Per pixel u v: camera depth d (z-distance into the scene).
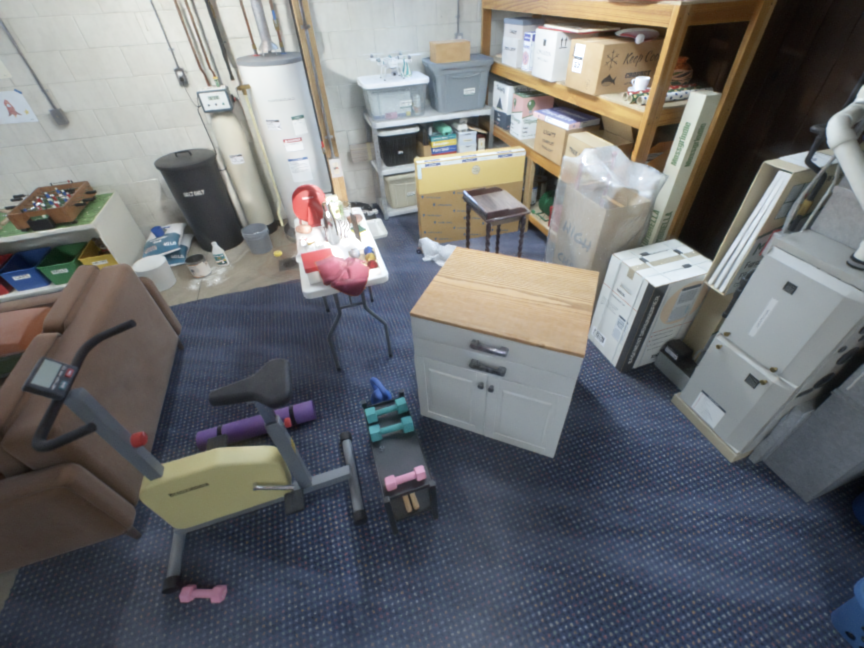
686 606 1.547
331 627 1.532
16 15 2.733
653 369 2.470
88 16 2.847
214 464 1.535
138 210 3.720
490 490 1.921
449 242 3.735
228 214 3.631
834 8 2.260
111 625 1.559
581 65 2.487
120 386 1.851
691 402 2.143
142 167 3.520
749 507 1.823
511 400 1.865
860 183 1.319
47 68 2.942
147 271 3.131
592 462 2.014
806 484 1.810
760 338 1.693
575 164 2.817
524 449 2.081
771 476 1.930
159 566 1.713
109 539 1.804
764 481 1.912
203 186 3.352
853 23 2.200
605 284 2.390
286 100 3.034
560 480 1.948
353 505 1.844
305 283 2.028
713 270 2.057
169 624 1.555
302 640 1.504
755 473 1.944
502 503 1.872
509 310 1.739
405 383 2.447
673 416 2.206
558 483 1.936
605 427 2.166
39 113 3.080
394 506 1.812
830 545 1.693
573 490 1.908
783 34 2.517
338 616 1.558
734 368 1.846
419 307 1.774
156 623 1.559
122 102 3.201
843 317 1.399
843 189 1.461
